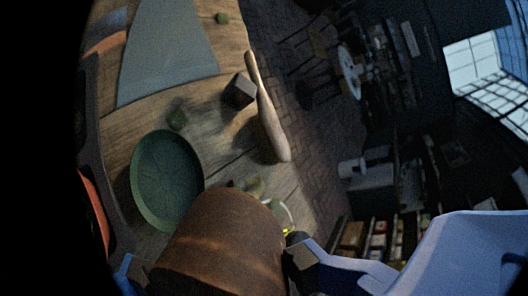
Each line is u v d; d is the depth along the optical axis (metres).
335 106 2.992
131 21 0.115
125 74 0.121
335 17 1.757
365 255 1.378
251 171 0.376
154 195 0.141
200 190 0.221
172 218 0.159
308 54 2.559
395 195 2.111
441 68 3.619
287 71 1.946
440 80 3.729
